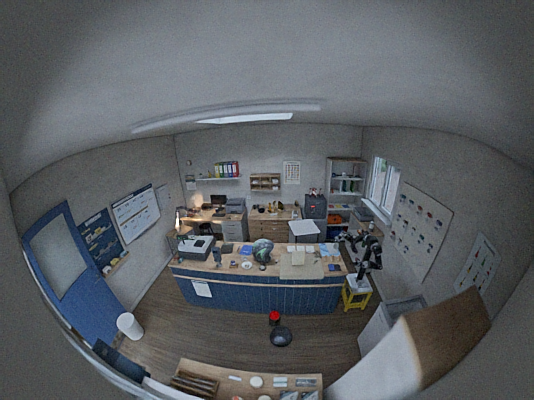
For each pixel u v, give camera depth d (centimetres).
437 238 127.1
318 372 147.0
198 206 420.3
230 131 338.3
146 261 273.6
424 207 150.9
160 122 90.1
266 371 154.9
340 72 37.1
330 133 319.2
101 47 9.5
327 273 183.2
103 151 178.8
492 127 16.9
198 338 194.0
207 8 11.4
